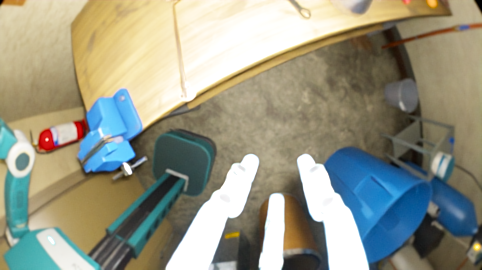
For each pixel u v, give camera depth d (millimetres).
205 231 70
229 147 1278
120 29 290
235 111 1200
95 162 254
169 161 1073
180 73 315
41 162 469
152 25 287
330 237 60
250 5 263
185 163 1063
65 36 306
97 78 332
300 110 1152
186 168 1073
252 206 1409
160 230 1391
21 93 247
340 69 1031
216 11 272
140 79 325
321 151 1219
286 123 1188
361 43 937
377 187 600
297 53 829
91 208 817
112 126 298
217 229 76
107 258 356
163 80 322
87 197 824
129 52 308
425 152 580
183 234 1618
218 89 930
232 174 129
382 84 1003
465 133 317
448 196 395
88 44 303
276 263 101
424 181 415
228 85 919
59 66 409
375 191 595
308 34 270
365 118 1105
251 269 1709
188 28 287
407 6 177
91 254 326
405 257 839
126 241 469
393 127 1084
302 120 1170
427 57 520
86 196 819
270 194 1360
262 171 1308
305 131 1190
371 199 590
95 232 747
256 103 1170
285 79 1103
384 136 1060
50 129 515
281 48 285
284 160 1266
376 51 930
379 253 611
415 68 711
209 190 1403
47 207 457
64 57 397
